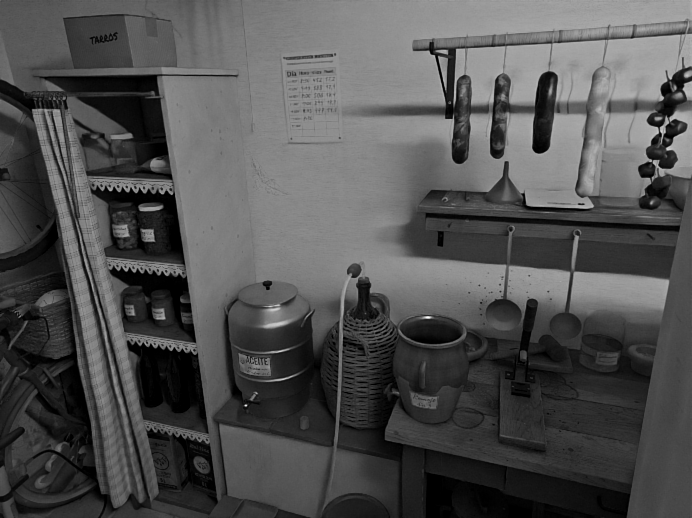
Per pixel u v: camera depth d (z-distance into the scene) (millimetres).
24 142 2177
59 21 1948
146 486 2012
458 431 1305
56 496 2084
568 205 1354
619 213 1329
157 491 2026
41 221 2281
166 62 1651
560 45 1434
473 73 1529
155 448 2043
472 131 1584
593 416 1355
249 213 1935
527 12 1434
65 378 2480
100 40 1548
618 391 1458
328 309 1981
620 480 1144
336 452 1682
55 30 1967
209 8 1735
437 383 1252
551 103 1136
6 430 1860
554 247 1620
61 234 1668
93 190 1754
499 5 1450
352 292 1920
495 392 1463
